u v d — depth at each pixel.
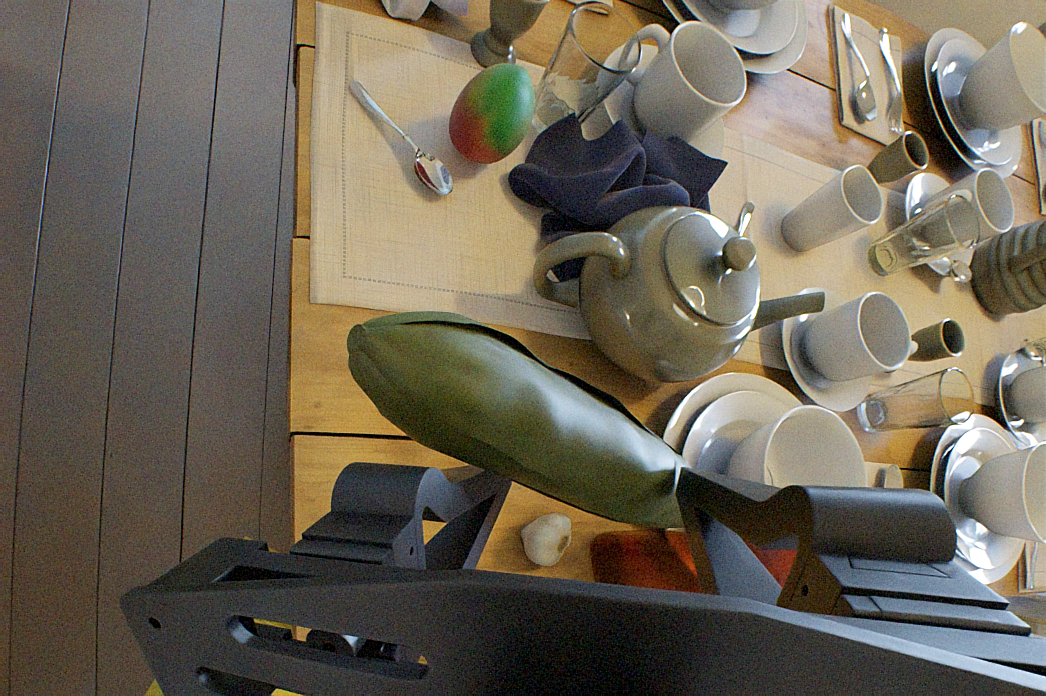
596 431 0.115
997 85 0.551
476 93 0.327
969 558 0.556
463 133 0.353
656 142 0.420
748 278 0.352
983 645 0.051
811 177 0.530
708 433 0.441
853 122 0.552
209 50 1.051
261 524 1.070
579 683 0.053
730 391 0.453
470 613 0.053
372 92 0.378
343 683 0.068
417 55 0.390
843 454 0.421
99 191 0.983
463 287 0.396
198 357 1.038
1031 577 0.637
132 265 1.001
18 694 0.925
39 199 0.950
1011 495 0.508
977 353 0.622
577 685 0.053
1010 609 0.836
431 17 0.396
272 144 1.090
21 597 0.931
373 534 0.089
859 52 0.549
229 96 1.063
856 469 0.417
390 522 0.094
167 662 0.083
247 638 0.073
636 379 0.445
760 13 0.499
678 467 0.143
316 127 0.364
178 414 1.025
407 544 0.093
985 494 0.534
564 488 0.126
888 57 0.573
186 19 1.037
